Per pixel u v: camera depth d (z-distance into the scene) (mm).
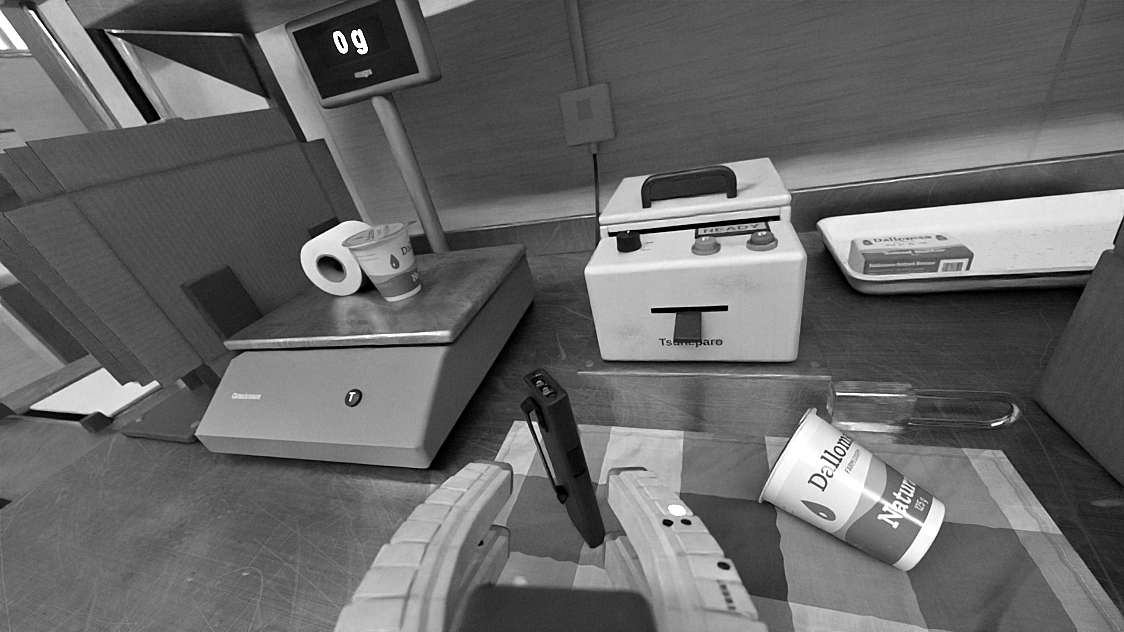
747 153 679
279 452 420
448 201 882
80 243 434
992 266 474
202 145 541
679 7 601
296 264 660
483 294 456
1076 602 212
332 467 414
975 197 575
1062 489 260
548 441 254
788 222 401
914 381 358
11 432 714
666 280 385
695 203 437
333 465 416
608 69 668
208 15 580
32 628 326
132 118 994
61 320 478
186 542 369
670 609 102
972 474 278
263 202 614
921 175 581
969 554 239
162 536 381
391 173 882
